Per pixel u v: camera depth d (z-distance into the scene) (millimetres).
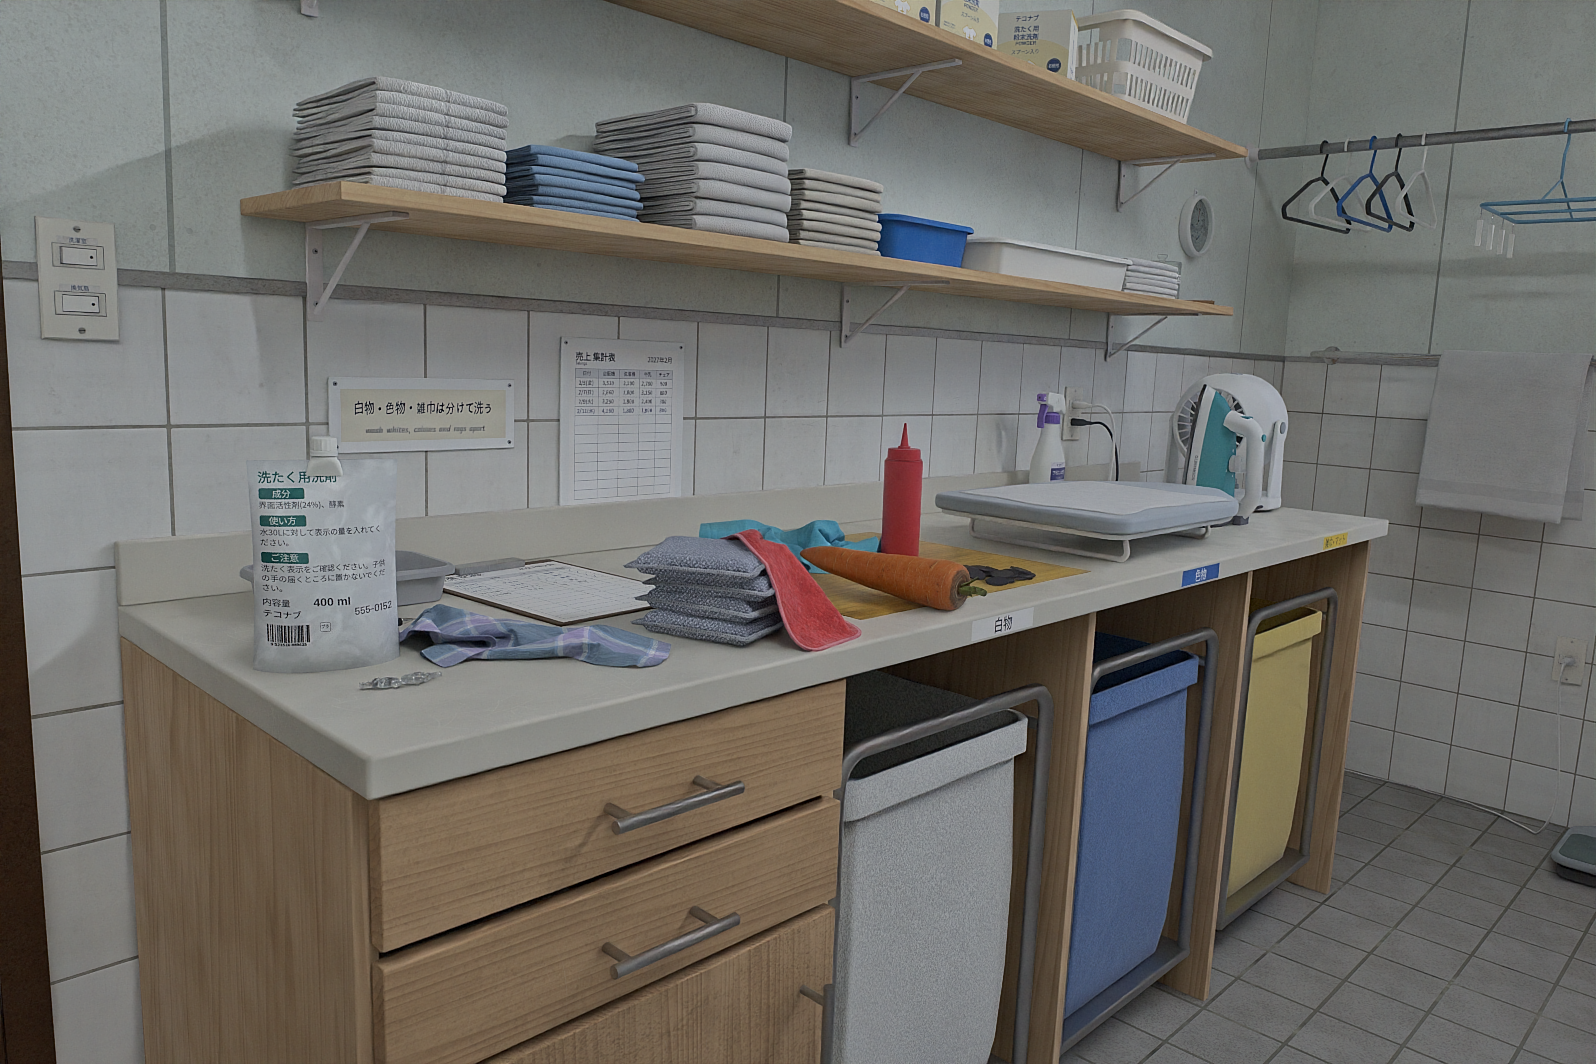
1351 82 3192
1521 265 2940
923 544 1815
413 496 1435
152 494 1216
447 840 859
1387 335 3181
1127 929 1908
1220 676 2011
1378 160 3160
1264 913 2436
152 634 1122
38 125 1097
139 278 1174
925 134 2060
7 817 1151
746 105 1745
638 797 991
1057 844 1641
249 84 1230
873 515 2069
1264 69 3035
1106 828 1800
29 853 1170
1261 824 2301
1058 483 2096
